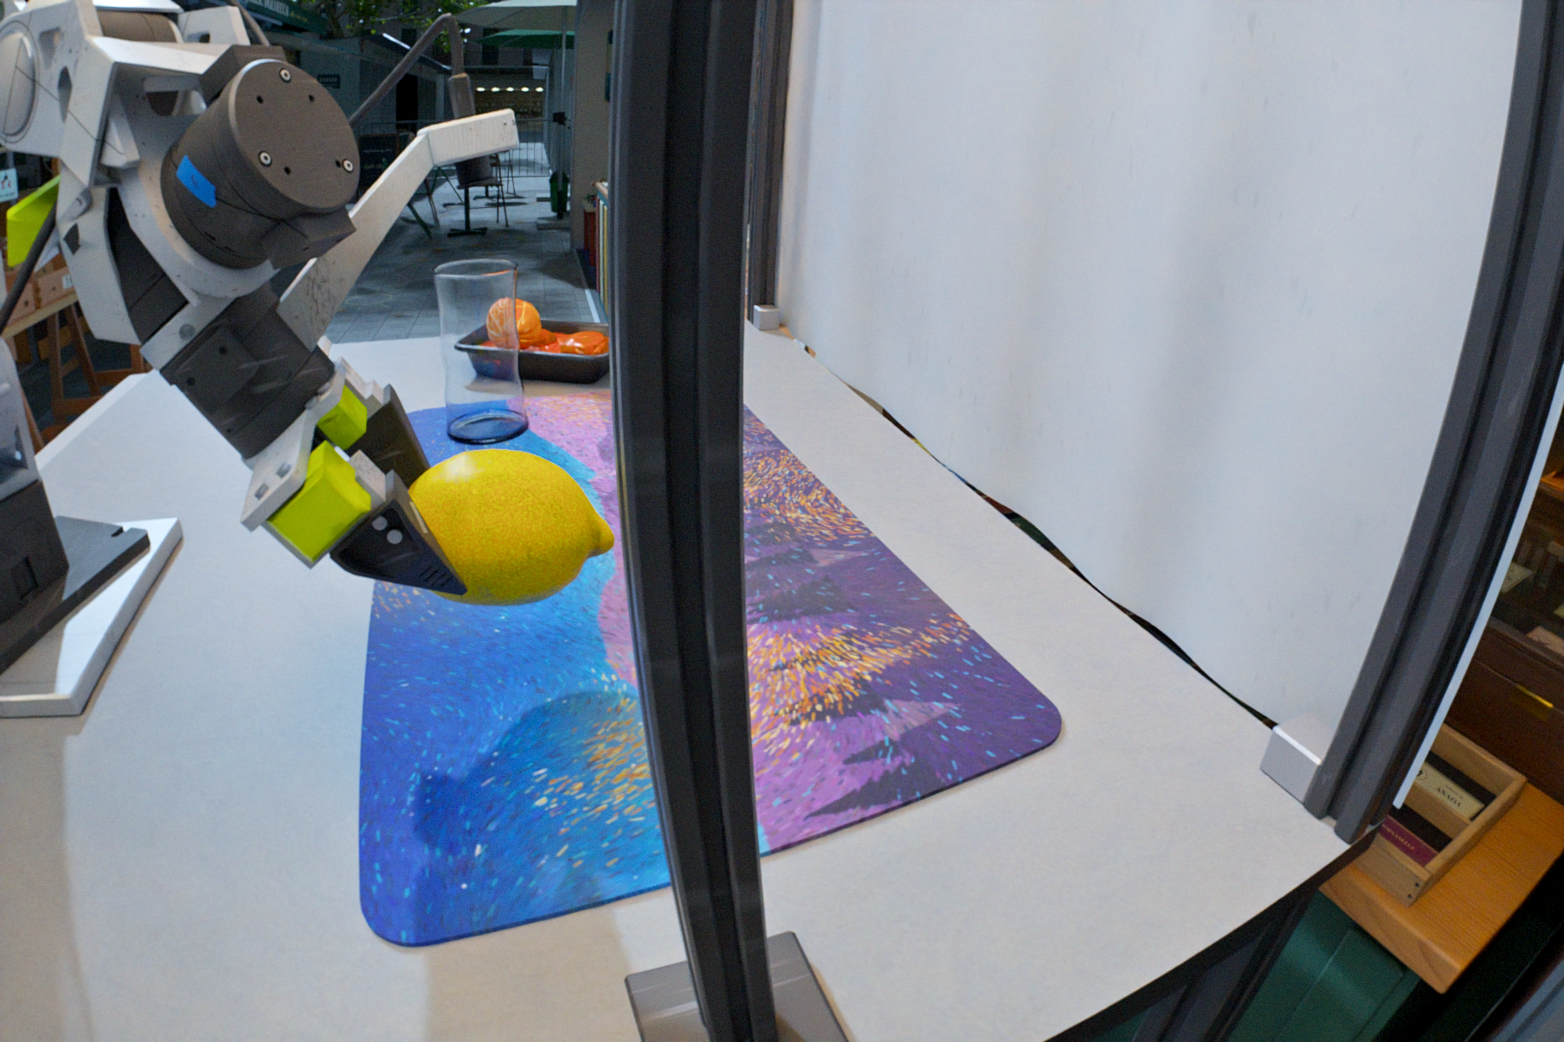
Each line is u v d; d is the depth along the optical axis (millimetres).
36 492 264
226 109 169
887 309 746
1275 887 272
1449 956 338
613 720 326
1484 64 256
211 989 151
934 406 664
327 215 207
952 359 630
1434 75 276
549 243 6770
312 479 204
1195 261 400
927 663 399
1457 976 332
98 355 2901
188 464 467
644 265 111
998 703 373
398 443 320
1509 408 233
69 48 144
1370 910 386
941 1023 213
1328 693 348
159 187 174
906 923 251
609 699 339
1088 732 361
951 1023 214
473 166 282
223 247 190
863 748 334
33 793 178
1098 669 410
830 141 839
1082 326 501
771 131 955
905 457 660
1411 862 379
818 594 449
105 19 168
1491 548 257
